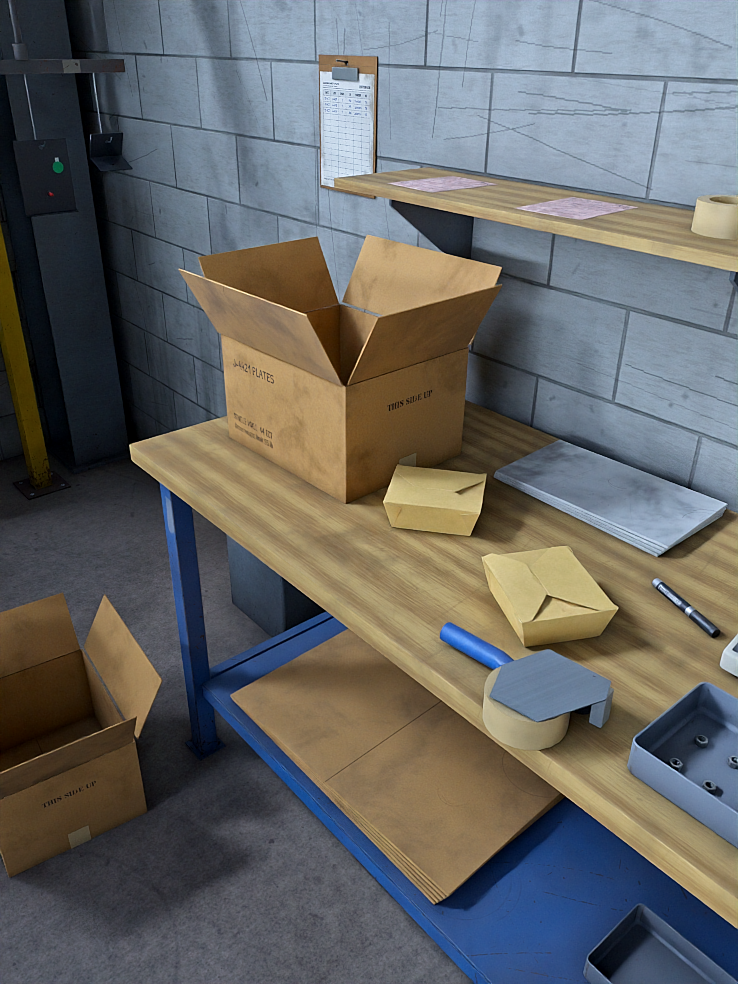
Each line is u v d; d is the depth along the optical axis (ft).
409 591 4.356
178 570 6.263
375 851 5.455
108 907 5.931
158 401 11.545
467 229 6.106
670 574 4.520
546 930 4.984
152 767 7.067
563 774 3.316
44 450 11.151
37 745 7.250
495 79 5.584
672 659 3.900
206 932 5.773
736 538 4.854
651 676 3.794
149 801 6.754
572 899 5.166
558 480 5.302
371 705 6.463
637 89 4.844
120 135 8.114
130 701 6.455
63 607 7.152
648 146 4.900
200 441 5.937
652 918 4.935
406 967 5.571
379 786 5.765
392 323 4.545
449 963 5.598
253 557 8.345
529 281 5.891
